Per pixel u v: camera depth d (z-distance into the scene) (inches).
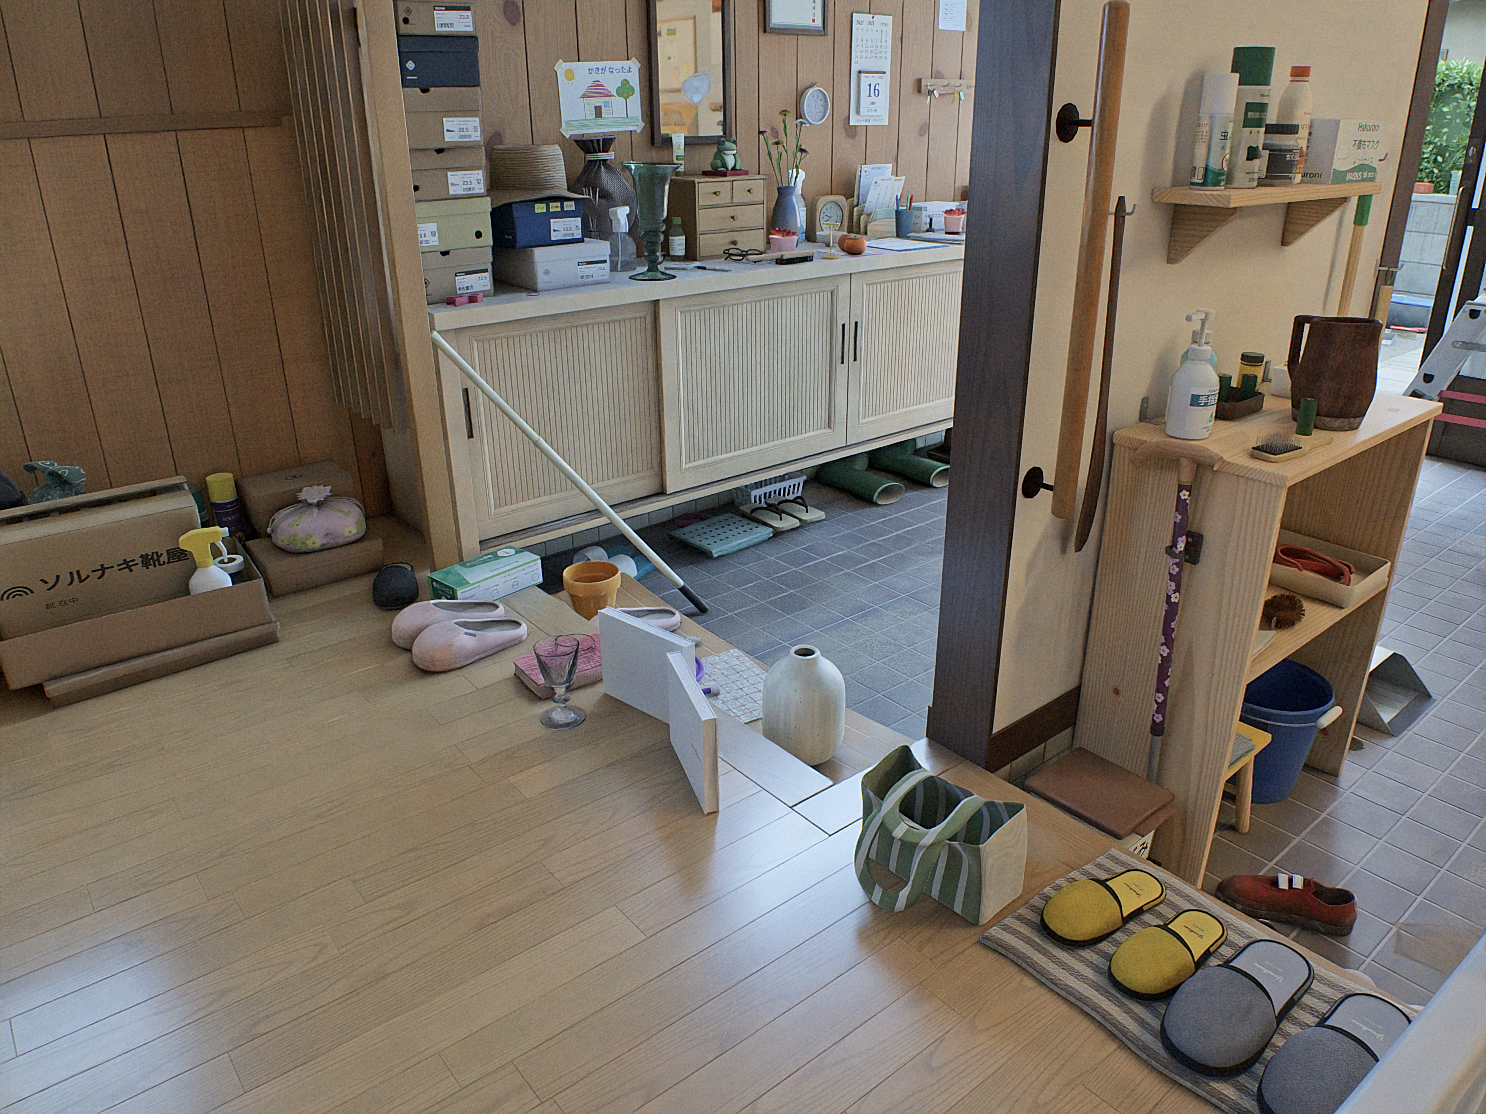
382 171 83.49
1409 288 269.75
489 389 95.17
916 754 71.33
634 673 76.06
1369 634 80.38
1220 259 69.44
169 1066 47.67
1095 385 64.23
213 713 76.99
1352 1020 48.16
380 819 65.23
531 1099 46.28
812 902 58.05
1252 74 59.26
